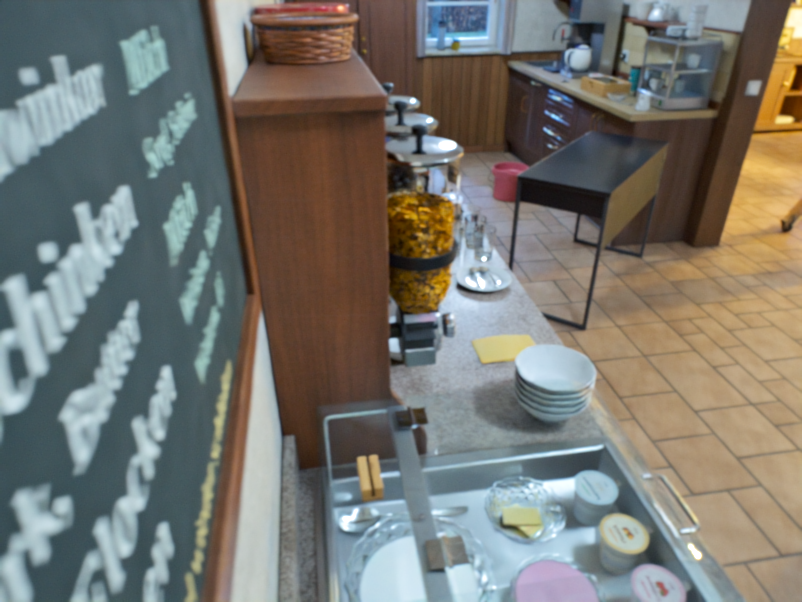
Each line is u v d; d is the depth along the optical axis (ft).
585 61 15.097
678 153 12.103
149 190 0.907
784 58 20.051
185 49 1.284
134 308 0.786
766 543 6.303
